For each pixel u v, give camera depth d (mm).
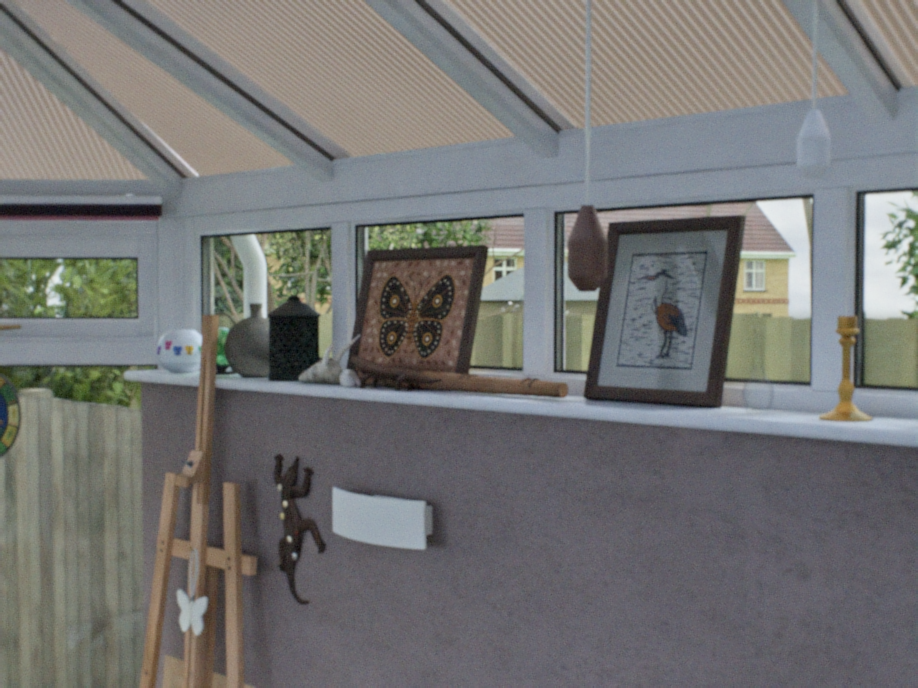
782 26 1965
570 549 2273
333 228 2956
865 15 1845
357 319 2849
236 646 2859
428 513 2517
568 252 548
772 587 1980
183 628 3000
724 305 2160
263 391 2875
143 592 3330
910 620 1820
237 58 2672
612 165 2345
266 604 2940
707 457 2058
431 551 2534
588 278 542
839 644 1901
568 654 2285
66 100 2952
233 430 3012
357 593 2703
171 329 3431
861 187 2026
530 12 2149
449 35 2190
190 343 3199
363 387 2628
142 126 3183
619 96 2331
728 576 2037
